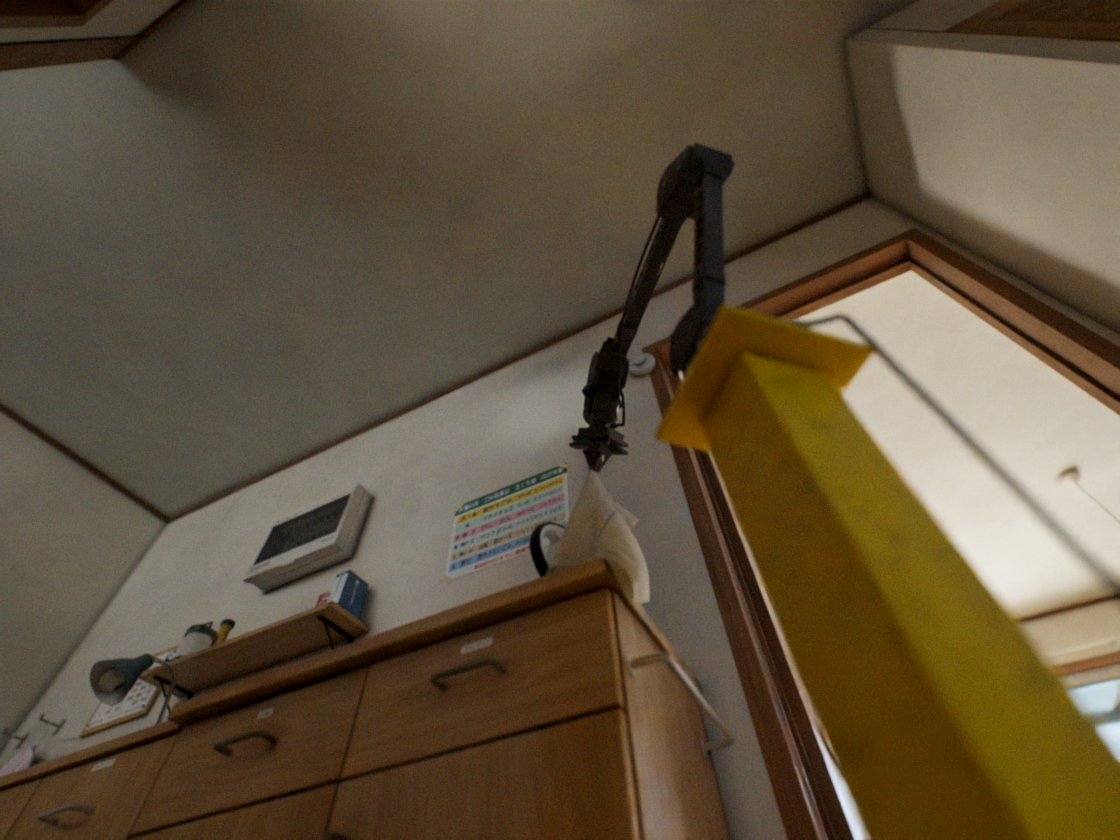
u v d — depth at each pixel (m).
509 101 1.917
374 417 2.743
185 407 2.662
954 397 2.805
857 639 0.327
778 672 1.164
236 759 0.927
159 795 0.951
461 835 0.663
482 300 2.376
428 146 1.995
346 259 2.241
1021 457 3.088
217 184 2.047
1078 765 0.258
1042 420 2.924
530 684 0.769
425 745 0.776
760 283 2.054
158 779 0.981
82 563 2.659
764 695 1.022
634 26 1.798
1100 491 3.290
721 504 1.556
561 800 0.638
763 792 0.917
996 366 2.695
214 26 1.756
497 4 1.749
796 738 1.017
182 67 1.820
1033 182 1.278
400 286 2.322
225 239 2.173
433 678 0.807
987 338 2.593
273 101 1.890
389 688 0.884
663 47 1.836
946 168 1.585
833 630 0.347
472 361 2.563
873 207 2.072
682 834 0.699
